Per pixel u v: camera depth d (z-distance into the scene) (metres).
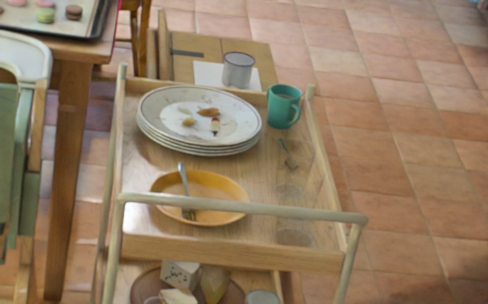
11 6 2.805
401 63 4.816
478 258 3.607
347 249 2.078
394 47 4.954
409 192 3.892
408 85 4.638
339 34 4.976
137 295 2.633
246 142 2.359
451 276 3.495
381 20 5.197
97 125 3.941
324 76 4.582
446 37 5.146
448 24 5.288
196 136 2.365
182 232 2.107
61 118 2.806
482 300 3.410
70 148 2.848
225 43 3.556
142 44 3.856
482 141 4.323
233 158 2.372
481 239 3.709
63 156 2.858
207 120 2.432
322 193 2.309
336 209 2.210
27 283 2.386
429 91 4.631
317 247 2.137
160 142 2.333
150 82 2.553
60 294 3.064
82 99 2.783
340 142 4.123
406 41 5.039
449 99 4.587
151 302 2.614
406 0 5.467
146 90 2.561
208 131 2.391
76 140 2.838
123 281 2.695
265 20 4.977
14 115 2.164
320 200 2.284
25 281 2.388
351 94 4.478
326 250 2.081
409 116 4.396
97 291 2.600
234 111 2.479
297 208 1.973
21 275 2.402
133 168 2.273
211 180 2.256
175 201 1.938
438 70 4.816
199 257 2.060
